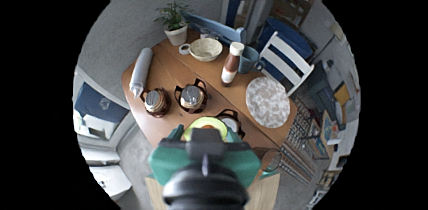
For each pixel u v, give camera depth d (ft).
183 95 0.895
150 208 1.485
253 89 1.141
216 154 0.243
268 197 0.754
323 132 2.012
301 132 3.411
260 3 2.630
